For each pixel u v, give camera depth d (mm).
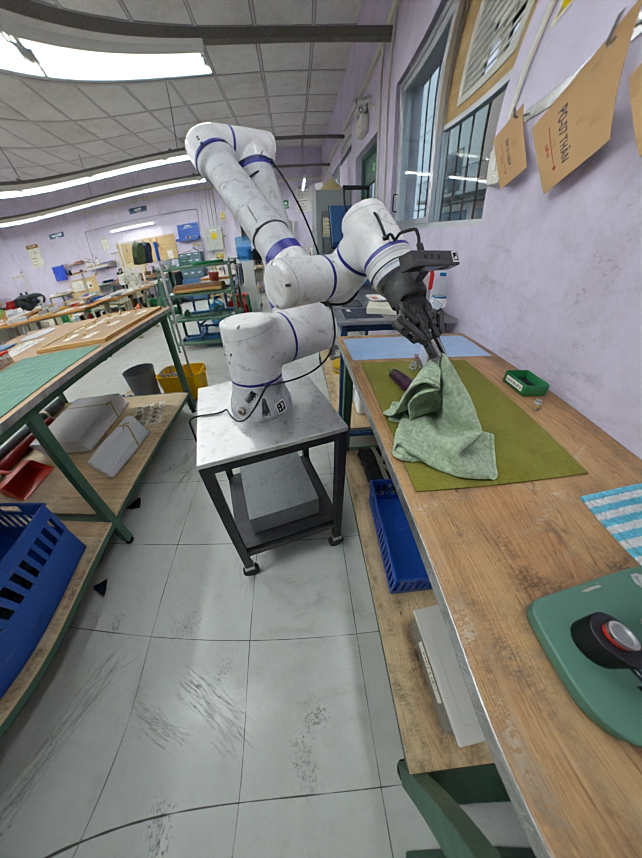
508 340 846
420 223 1427
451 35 865
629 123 413
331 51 2103
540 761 170
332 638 837
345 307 1333
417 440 503
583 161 453
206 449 670
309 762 558
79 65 1273
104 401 1675
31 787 547
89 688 669
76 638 783
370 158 2280
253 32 1218
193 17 1771
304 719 640
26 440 1404
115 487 1189
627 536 312
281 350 702
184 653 787
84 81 2242
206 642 822
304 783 528
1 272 5541
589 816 158
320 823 487
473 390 687
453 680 504
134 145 3641
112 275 6110
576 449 481
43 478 1224
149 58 1239
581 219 509
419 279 434
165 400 1874
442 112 1013
